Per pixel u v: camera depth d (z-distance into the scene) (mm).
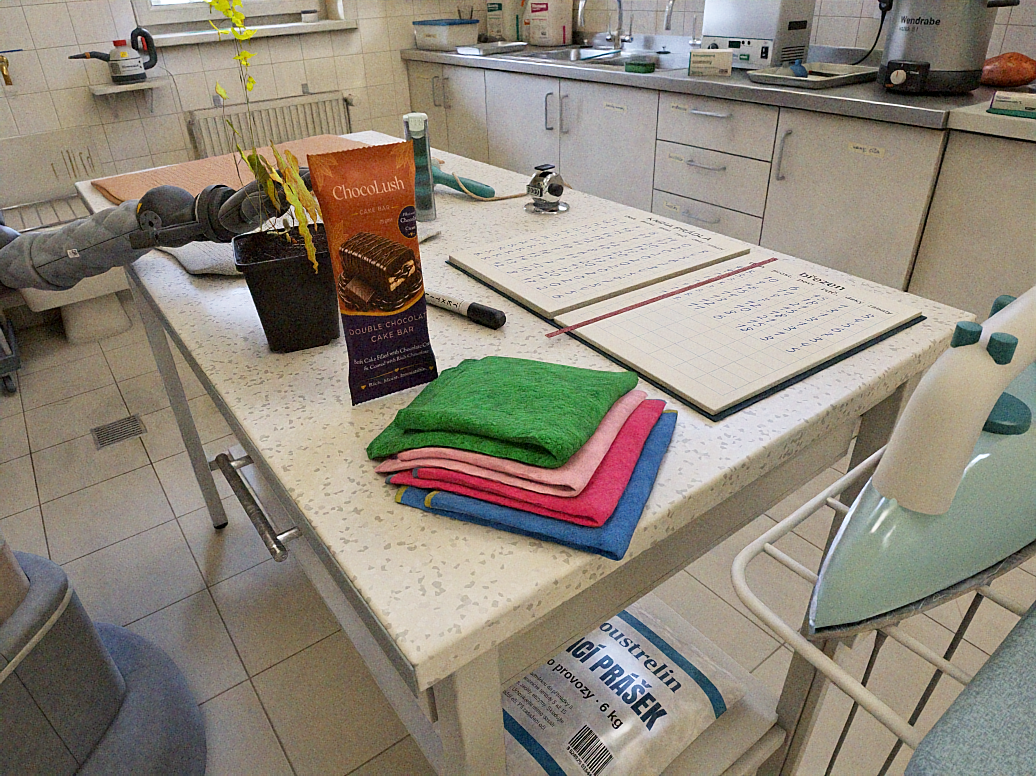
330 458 492
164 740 1065
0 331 2228
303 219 488
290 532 561
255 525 572
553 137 2649
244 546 1660
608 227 878
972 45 1592
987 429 362
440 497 431
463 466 440
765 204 1993
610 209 982
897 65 1660
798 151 1846
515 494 421
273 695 1304
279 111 2976
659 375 560
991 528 349
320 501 451
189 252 876
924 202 1623
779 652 1347
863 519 342
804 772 1138
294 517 467
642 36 2856
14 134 2534
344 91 3231
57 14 2462
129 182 1204
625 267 758
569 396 476
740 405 528
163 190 760
